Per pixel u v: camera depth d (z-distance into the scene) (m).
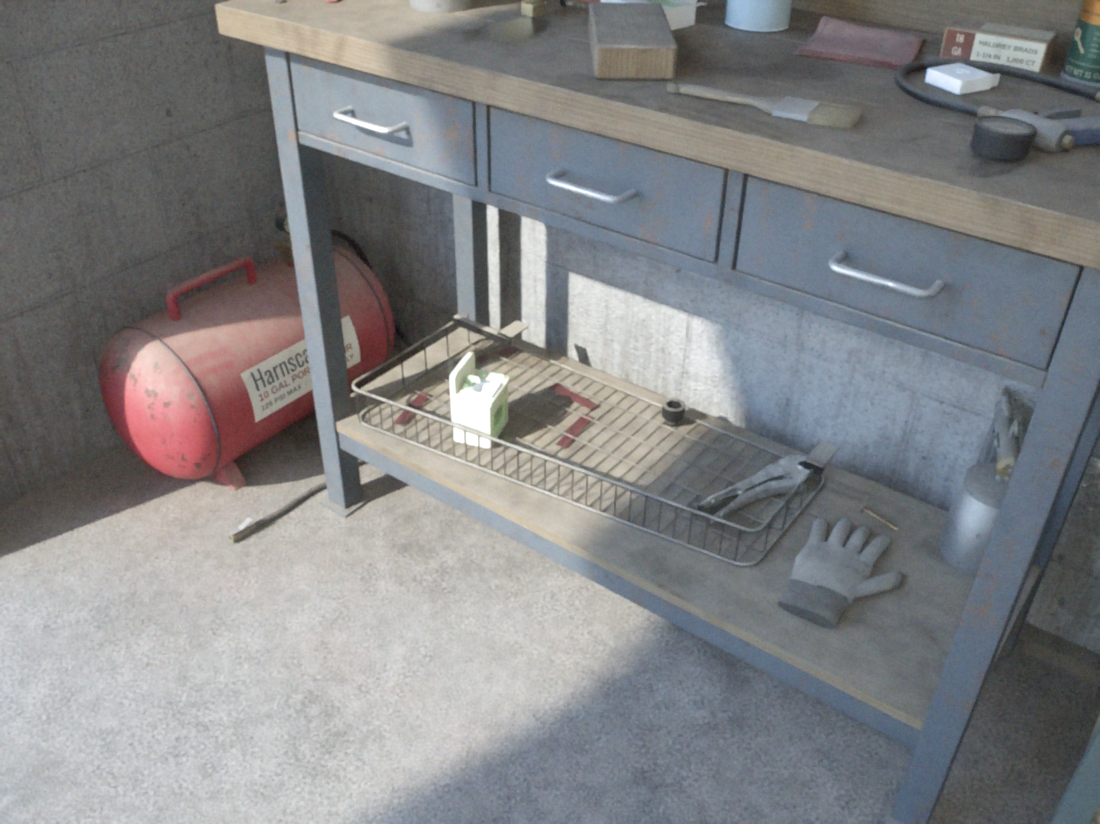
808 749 1.444
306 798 1.368
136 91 1.768
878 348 1.584
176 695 1.505
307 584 1.698
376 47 1.214
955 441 1.577
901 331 1.019
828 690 1.319
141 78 1.767
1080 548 1.531
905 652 1.333
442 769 1.409
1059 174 0.903
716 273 1.122
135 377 1.713
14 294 1.718
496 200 1.272
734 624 1.370
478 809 1.359
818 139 0.964
